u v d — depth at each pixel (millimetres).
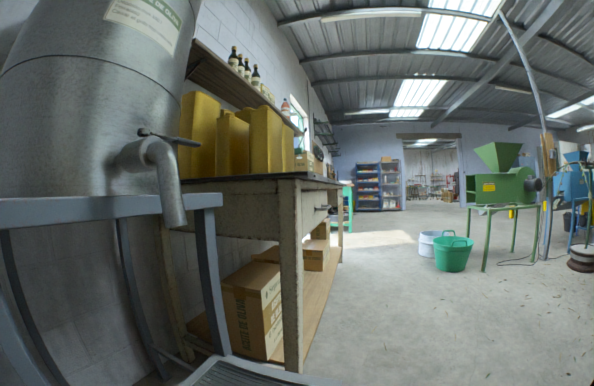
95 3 126
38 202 105
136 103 228
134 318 563
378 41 2438
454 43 2020
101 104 178
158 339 639
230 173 550
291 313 495
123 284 557
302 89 3230
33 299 219
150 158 178
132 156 174
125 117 213
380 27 2143
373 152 6711
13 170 92
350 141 6969
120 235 519
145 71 231
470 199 1536
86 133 165
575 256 500
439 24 1742
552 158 877
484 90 3124
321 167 4511
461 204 5640
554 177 1066
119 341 465
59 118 133
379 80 3510
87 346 336
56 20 92
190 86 923
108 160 195
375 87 4067
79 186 159
